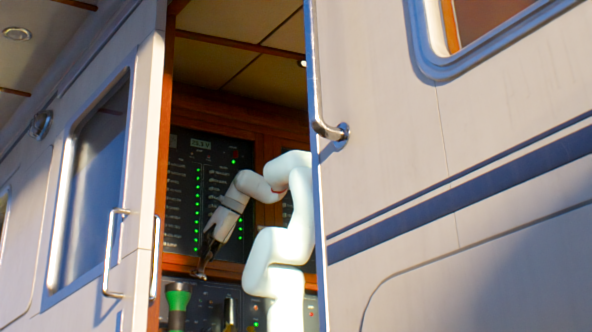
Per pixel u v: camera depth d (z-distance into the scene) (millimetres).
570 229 981
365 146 1404
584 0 1067
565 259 975
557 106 1059
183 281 2910
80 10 3101
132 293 1997
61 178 2835
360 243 1338
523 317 1005
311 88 1490
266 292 2287
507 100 1140
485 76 1193
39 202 3165
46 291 2611
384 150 1354
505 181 1099
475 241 1119
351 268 1343
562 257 980
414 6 1390
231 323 2830
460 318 1095
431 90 1291
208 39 2777
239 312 2947
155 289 2093
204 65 3359
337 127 1489
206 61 3331
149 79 2326
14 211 3509
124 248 2128
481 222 1119
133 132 2319
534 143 1076
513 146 1105
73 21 3166
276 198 2625
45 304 2582
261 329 2953
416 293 1183
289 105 3669
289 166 2434
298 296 2296
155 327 2075
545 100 1080
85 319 2234
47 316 2537
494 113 1155
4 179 3865
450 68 1263
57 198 2801
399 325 1195
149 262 2041
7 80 3573
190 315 2858
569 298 955
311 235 2298
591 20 1050
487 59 1198
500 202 1099
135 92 2402
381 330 1226
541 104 1084
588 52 1040
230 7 2629
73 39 3271
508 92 1143
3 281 3310
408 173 1284
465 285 1104
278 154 3321
